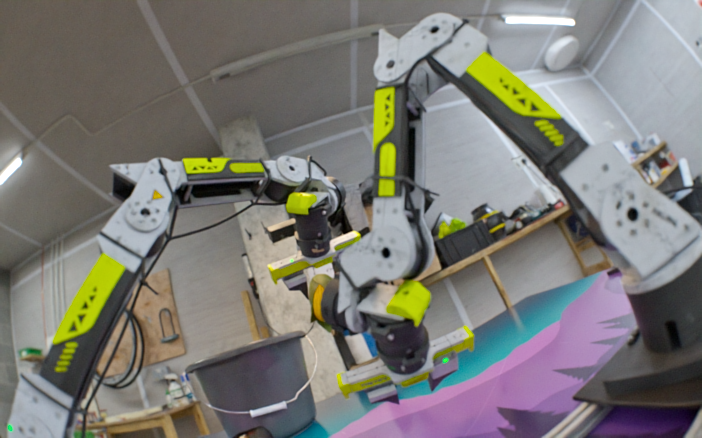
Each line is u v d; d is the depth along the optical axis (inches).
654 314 5.48
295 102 84.00
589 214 8.34
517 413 10.64
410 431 14.64
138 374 61.59
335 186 20.54
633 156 79.58
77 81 42.83
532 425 8.94
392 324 10.91
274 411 21.61
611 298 16.46
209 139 81.49
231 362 21.93
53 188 61.06
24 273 71.84
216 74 61.49
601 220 6.74
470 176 87.47
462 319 70.86
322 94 85.51
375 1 61.42
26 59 28.36
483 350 25.09
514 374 15.43
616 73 98.20
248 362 22.07
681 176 80.55
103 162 66.43
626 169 6.38
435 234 73.02
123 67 47.90
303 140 92.29
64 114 46.74
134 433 55.87
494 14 75.55
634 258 6.01
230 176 14.47
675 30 51.32
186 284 73.88
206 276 74.92
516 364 16.88
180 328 69.08
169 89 59.91
